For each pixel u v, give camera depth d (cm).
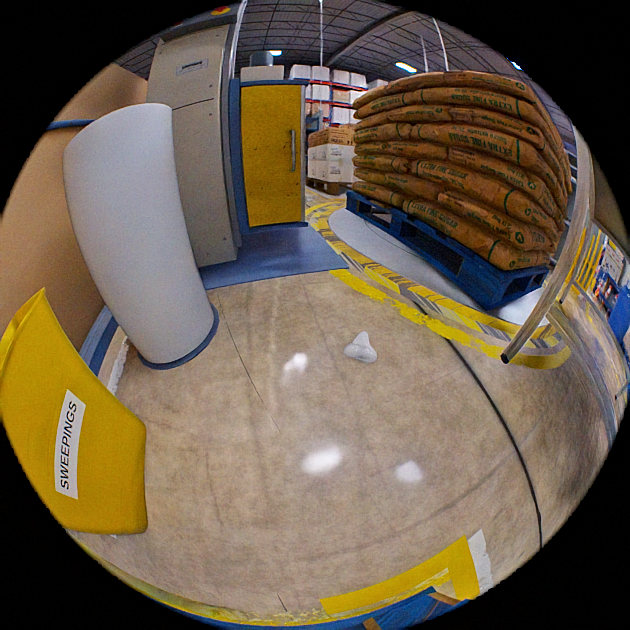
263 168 52.1
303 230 96.1
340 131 147.4
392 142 70.1
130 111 8.0
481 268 51.1
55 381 8.3
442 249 89.1
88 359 30.5
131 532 7.5
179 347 37.1
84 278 34.9
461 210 50.9
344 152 165.5
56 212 15.2
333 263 69.8
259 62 24.9
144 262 24.4
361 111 76.0
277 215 64.7
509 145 21.6
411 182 69.8
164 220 25.0
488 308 52.5
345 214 124.0
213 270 67.2
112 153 10.8
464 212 50.2
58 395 8.3
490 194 37.9
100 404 16.0
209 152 43.2
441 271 70.2
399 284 61.8
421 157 61.9
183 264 32.5
